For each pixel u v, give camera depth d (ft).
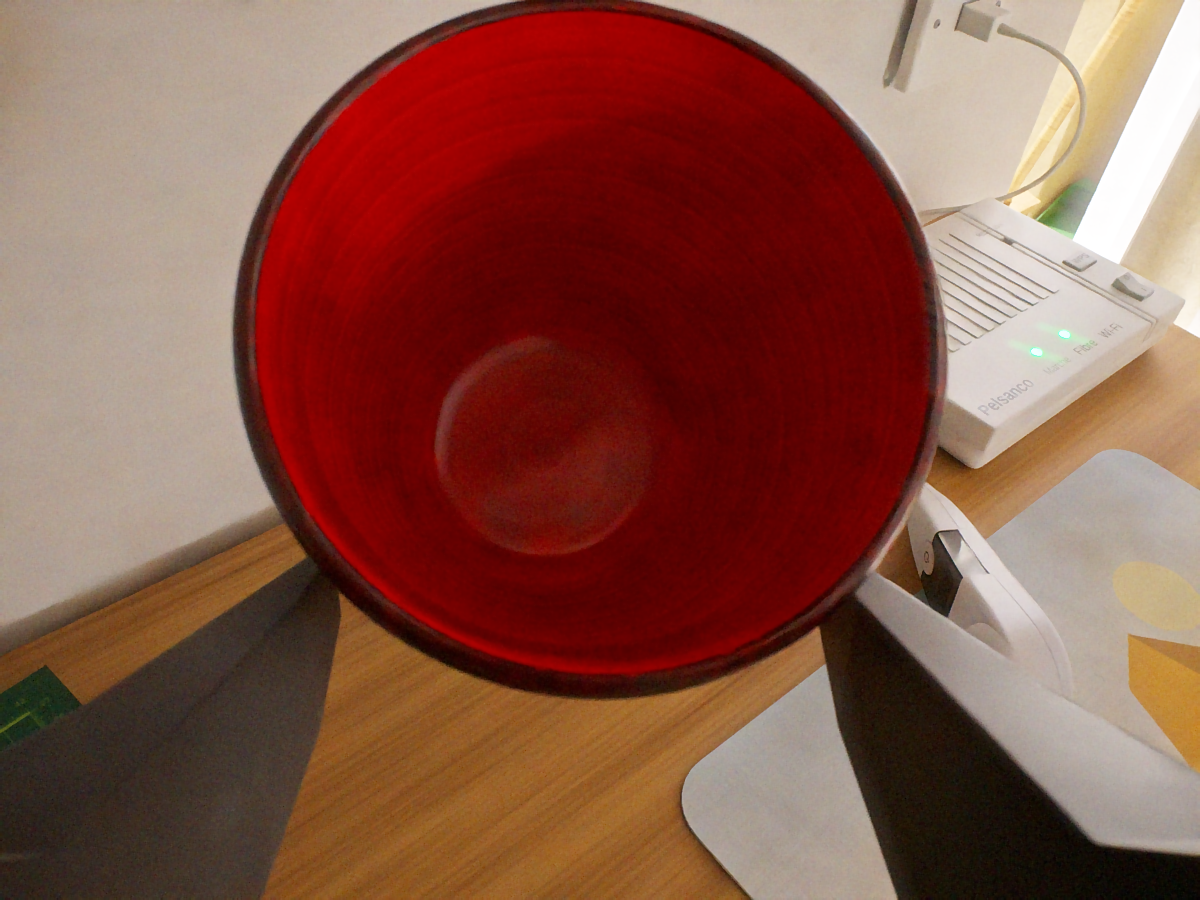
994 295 1.892
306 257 0.355
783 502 0.445
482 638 0.341
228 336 1.303
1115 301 1.918
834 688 0.394
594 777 1.248
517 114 0.399
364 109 0.330
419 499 0.552
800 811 1.230
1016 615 1.289
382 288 0.463
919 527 1.517
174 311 1.230
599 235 0.508
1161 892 0.213
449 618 0.384
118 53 1.017
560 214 0.491
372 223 0.409
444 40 0.331
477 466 0.571
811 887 1.163
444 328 0.551
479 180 0.443
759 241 0.441
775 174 0.394
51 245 1.086
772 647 0.316
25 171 1.025
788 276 0.437
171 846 0.280
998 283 1.919
